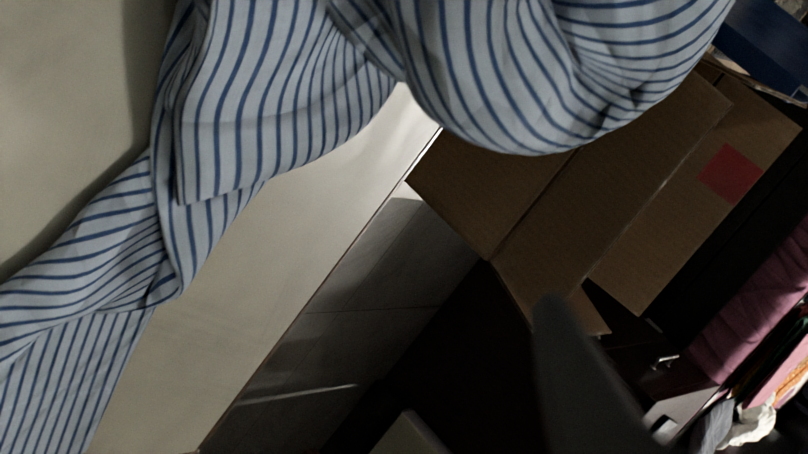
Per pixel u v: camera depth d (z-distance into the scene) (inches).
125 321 22.12
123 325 22.17
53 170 18.21
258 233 23.42
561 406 3.97
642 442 3.55
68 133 17.87
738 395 125.45
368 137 23.69
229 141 17.83
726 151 51.31
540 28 14.06
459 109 14.47
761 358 124.73
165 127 18.57
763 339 123.01
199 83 16.34
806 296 122.32
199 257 20.12
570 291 44.86
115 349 22.55
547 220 46.25
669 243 52.64
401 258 103.18
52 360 21.36
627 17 14.46
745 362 125.62
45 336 20.71
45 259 18.77
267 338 26.74
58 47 16.55
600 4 14.45
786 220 119.03
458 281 115.15
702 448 128.20
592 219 44.90
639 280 53.25
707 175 51.69
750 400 125.29
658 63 14.91
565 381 4.09
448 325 116.04
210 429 27.98
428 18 13.45
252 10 15.55
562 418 3.91
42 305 18.75
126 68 17.74
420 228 101.62
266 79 16.86
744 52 50.49
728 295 121.57
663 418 110.90
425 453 115.82
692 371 118.97
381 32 17.18
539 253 46.17
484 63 13.75
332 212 24.79
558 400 4.02
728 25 50.82
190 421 27.01
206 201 19.59
